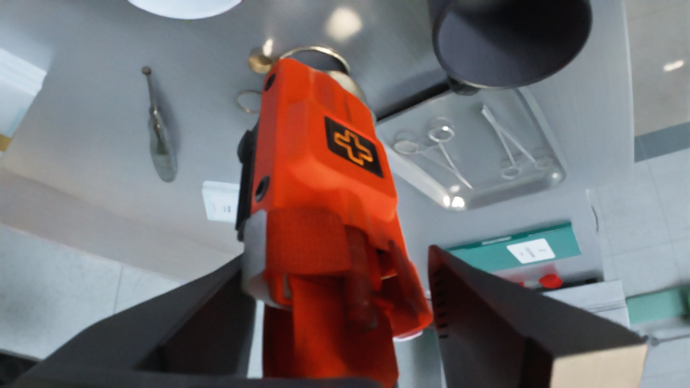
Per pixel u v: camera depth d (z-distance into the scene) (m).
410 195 0.561
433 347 1.574
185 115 0.394
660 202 1.716
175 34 0.297
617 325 0.067
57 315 0.529
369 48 0.316
